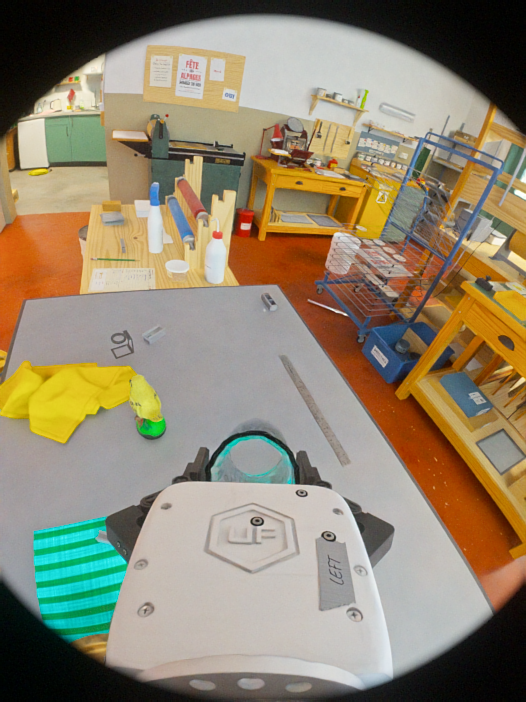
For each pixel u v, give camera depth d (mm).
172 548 110
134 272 1017
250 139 3224
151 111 2687
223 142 3150
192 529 121
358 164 3752
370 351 2262
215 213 988
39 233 2784
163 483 503
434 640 385
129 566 102
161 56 2337
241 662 61
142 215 1362
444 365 2451
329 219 4051
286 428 633
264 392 692
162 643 73
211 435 588
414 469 1668
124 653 69
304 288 2908
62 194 3614
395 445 1767
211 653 71
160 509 134
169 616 82
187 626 79
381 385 2123
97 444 527
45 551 387
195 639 75
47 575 365
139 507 166
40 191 3606
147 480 501
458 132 3771
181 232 1094
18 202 3271
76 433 533
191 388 660
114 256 1071
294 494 150
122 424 566
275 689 60
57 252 2582
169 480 509
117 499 468
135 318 790
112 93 2436
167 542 113
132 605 85
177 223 1151
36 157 4157
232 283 1083
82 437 530
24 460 474
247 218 3348
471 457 1592
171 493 146
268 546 114
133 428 565
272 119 3141
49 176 4096
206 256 999
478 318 1473
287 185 3168
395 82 3198
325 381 756
